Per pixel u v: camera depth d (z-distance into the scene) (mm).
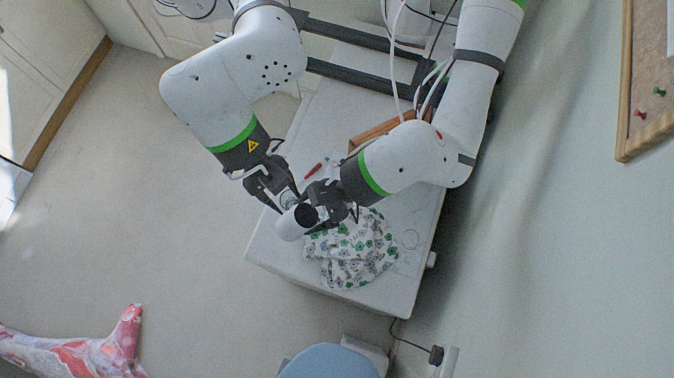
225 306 1922
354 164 705
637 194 424
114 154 2217
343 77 1358
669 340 301
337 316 1905
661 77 420
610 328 391
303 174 1265
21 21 1757
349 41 1435
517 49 1343
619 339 370
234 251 2019
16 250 2012
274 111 2309
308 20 1438
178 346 1853
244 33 555
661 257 350
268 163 715
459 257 1207
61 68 2109
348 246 1162
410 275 1148
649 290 351
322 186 706
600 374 378
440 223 1788
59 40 2029
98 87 2382
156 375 1802
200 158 2205
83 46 2212
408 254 1170
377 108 1350
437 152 639
